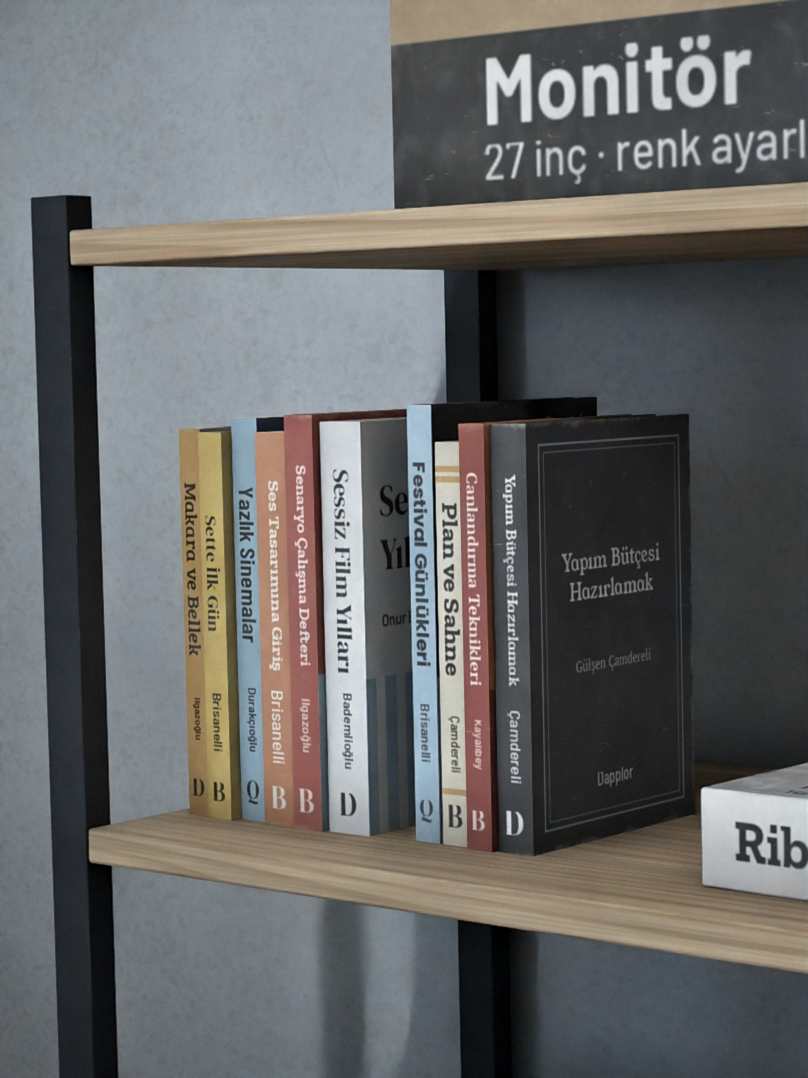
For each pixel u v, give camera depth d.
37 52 2.100
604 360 1.770
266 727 1.531
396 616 1.500
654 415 1.533
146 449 2.053
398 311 1.881
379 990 1.938
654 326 1.742
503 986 1.837
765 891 1.305
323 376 1.931
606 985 1.805
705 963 1.752
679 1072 1.771
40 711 2.152
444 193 1.581
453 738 1.451
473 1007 1.840
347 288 1.910
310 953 1.979
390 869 1.393
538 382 1.806
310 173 1.925
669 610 1.510
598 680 1.460
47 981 2.170
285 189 1.942
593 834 1.461
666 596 1.507
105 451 2.082
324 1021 1.975
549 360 1.799
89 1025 1.544
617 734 1.475
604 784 1.467
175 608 2.045
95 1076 1.546
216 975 2.044
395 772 1.504
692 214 1.238
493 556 1.423
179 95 2.004
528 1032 1.851
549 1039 1.840
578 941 1.818
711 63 1.459
